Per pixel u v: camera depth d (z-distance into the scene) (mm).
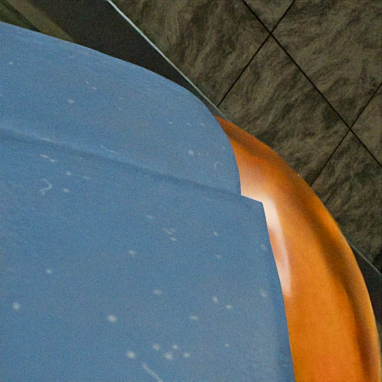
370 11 1615
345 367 73
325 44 1569
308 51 1548
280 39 1499
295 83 1552
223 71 1442
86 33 246
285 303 70
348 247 88
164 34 1348
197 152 53
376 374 81
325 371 70
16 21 1192
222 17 1407
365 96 1677
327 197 1697
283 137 1574
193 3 1364
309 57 1554
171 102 58
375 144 1738
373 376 79
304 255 75
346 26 1588
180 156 51
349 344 75
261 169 80
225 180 52
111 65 60
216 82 1440
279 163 86
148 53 261
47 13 237
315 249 77
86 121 51
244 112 1498
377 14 1629
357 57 1631
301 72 1553
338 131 1660
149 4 1315
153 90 59
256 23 1455
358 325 78
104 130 51
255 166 80
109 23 250
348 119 1667
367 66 1655
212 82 1435
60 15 240
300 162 1621
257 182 78
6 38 58
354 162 1715
